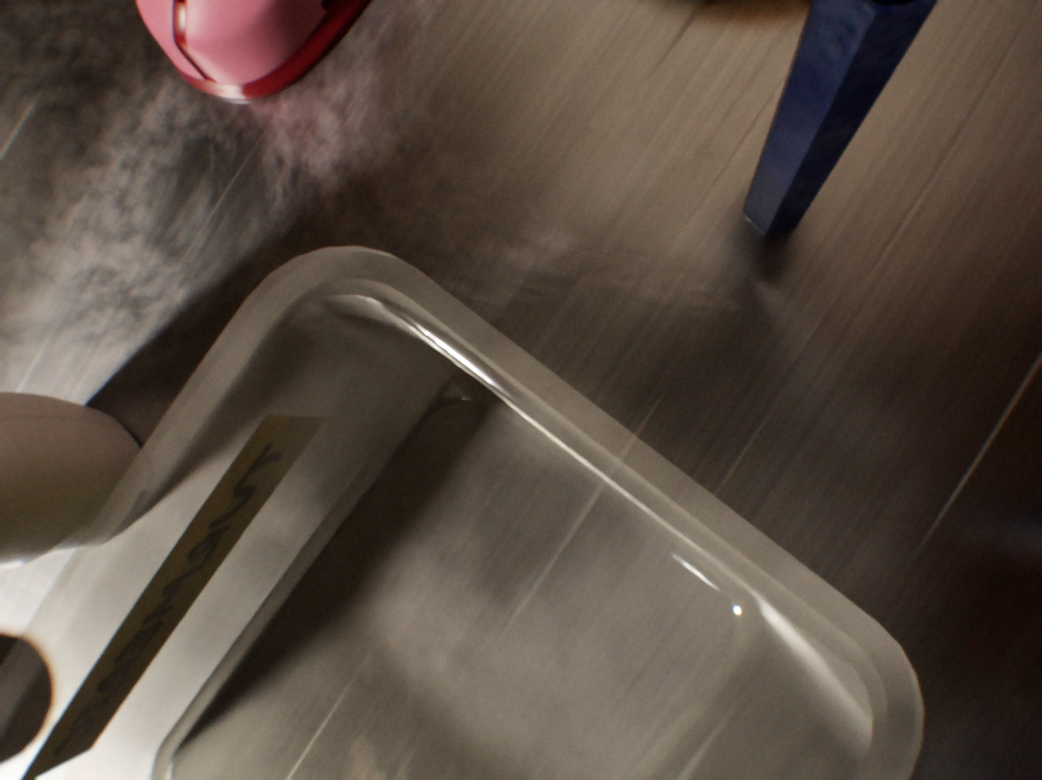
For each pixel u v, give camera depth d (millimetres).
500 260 200
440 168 203
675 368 195
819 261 191
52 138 217
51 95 218
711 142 195
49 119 217
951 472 186
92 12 217
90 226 214
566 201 199
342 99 207
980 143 187
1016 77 187
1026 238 186
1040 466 184
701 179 195
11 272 217
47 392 214
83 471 178
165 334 210
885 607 187
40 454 165
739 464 192
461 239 202
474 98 203
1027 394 184
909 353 188
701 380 194
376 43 206
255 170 209
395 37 206
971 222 187
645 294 196
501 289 200
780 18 194
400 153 204
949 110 189
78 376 213
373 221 205
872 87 110
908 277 189
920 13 88
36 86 218
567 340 198
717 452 193
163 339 210
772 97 194
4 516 157
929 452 187
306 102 208
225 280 209
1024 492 184
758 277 193
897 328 189
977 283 187
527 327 199
